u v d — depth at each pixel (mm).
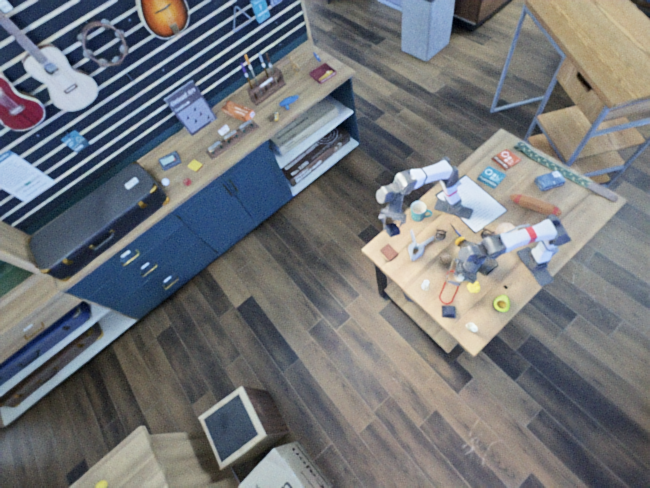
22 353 2322
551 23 2177
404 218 1542
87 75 1829
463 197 1943
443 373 2290
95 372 2730
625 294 2310
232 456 1858
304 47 2675
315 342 2529
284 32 2503
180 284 2792
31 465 2496
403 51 3764
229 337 2662
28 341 2185
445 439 2126
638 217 2521
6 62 1660
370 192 3026
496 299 1639
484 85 3342
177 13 1904
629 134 2303
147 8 1804
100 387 2667
